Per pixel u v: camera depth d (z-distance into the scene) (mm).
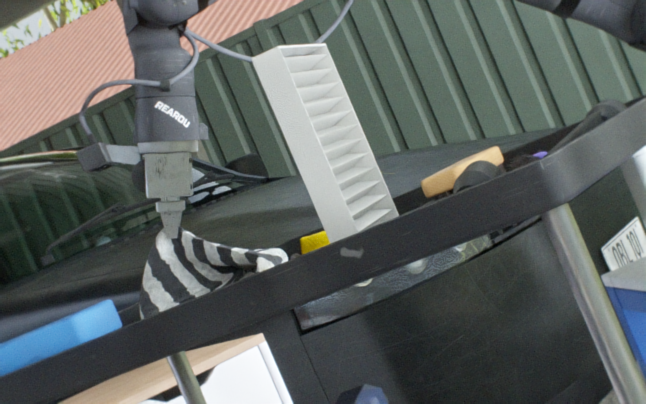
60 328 1488
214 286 1772
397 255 1305
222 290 1385
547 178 1236
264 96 7950
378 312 3161
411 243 1297
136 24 1770
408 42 7532
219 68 8027
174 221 1773
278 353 3236
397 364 3164
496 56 7358
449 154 4246
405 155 4410
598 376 3528
